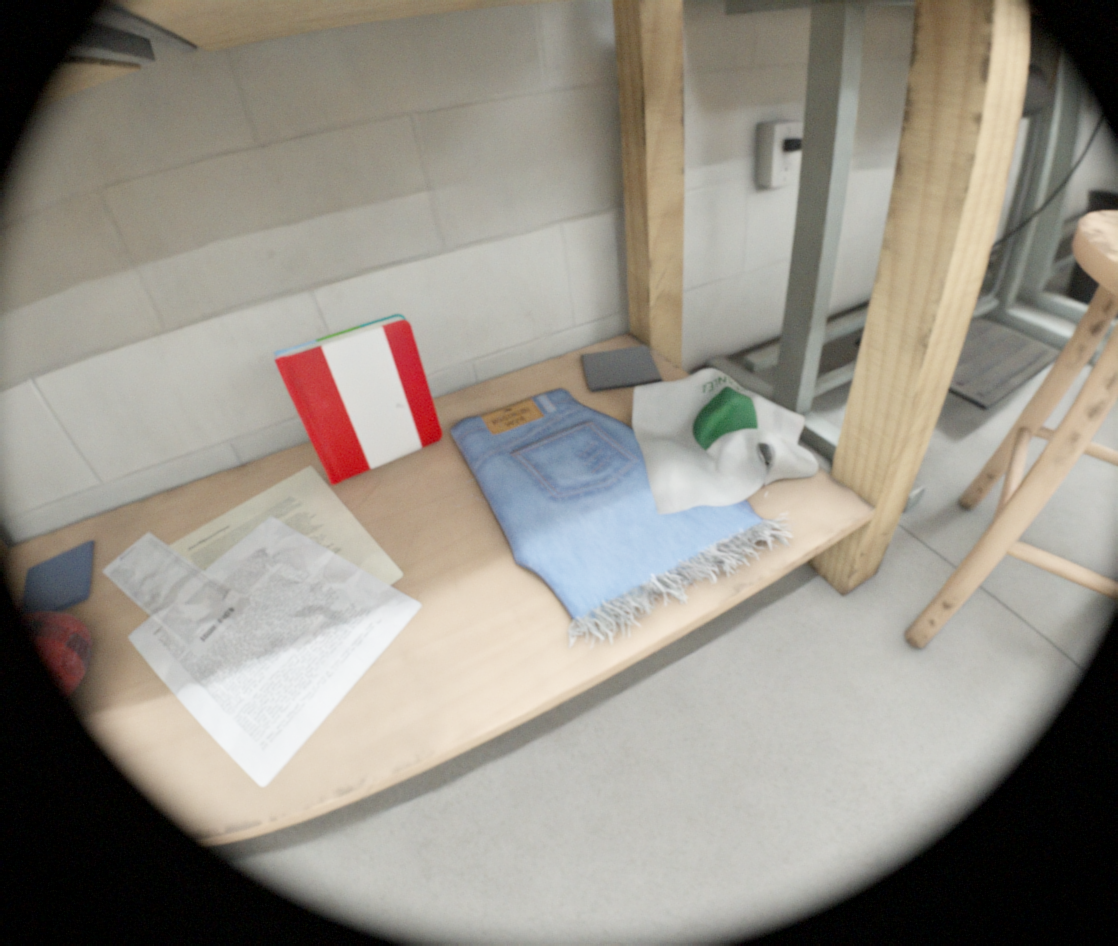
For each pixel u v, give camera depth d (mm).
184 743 411
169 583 573
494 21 672
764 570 522
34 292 562
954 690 538
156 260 621
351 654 486
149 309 642
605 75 775
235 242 657
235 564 592
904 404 495
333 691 455
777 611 665
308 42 590
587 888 432
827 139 680
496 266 842
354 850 469
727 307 1125
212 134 589
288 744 413
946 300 430
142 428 703
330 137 653
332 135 653
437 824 492
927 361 463
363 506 662
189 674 472
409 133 694
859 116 1043
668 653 636
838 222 745
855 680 572
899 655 588
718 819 473
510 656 474
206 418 742
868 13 930
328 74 617
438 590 544
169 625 522
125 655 490
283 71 593
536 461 678
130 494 735
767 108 932
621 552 549
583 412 764
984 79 330
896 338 481
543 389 846
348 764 399
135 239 599
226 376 729
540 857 460
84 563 596
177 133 570
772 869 424
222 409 748
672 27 673
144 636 511
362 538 614
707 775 511
